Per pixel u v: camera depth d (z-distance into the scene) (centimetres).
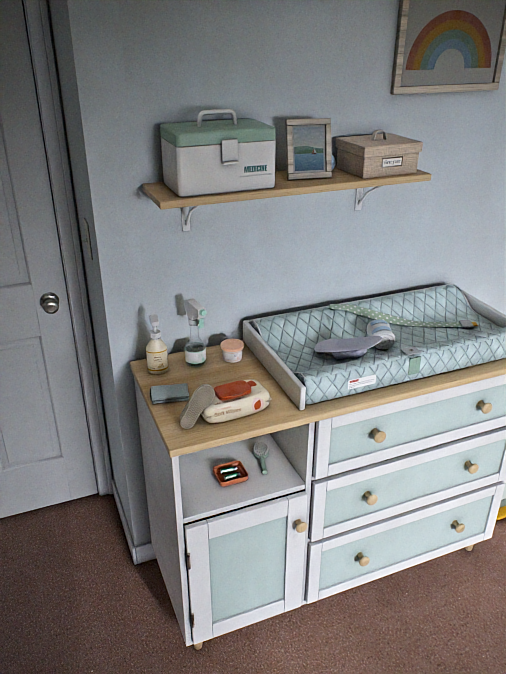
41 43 180.3
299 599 199.5
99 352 221.1
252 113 172.0
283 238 193.6
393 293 221.1
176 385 174.0
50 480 250.3
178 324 192.8
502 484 215.3
